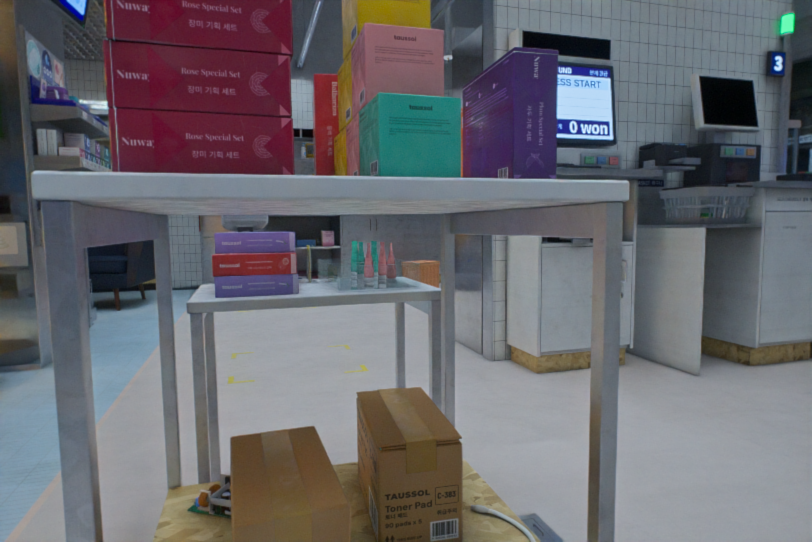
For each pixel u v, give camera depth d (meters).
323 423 1.884
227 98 0.516
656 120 2.882
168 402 1.012
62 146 2.724
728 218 2.447
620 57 2.783
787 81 3.124
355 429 1.825
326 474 0.694
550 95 0.665
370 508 0.887
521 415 1.940
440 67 0.609
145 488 1.427
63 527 1.244
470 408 2.020
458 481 0.819
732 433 1.752
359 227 5.852
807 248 2.554
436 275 5.717
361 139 0.622
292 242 1.214
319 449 0.772
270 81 0.527
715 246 2.709
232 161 0.522
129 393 2.254
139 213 0.812
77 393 0.477
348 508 0.620
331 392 2.235
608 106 2.599
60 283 0.466
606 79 2.599
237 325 3.796
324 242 5.874
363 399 0.994
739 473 1.473
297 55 6.191
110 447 1.698
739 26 2.989
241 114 0.522
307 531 0.605
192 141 0.509
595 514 0.664
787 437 1.714
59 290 0.466
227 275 1.114
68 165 2.654
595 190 0.610
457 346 3.057
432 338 1.223
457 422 1.878
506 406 2.038
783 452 1.603
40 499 1.375
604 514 0.659
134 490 1.417
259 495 0.641
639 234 2.733
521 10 2.598
